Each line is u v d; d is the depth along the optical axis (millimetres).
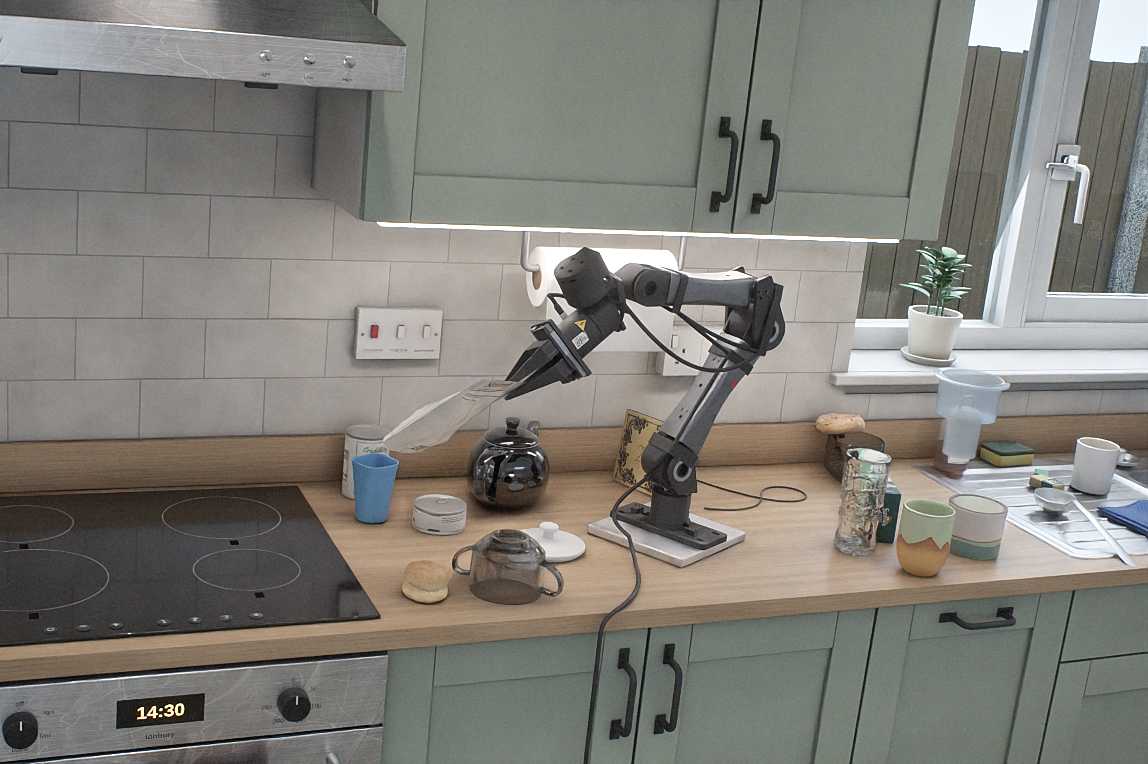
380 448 2424
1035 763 2562
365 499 2321
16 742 1788
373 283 2459
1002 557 2485
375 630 1968
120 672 1855
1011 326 3229
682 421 2358
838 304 2833
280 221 2370
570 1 2130
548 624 2069
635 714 2196
